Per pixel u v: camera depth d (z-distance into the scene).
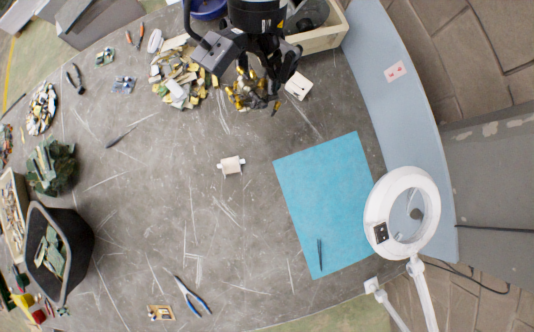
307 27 0.547
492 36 0.305
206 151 0.640
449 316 0.635
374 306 1.418
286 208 0.627
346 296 0.602
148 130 0.644
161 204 0.626
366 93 0.629
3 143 0.619
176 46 0.600
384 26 0.464
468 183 0.357
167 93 0.613
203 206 0.627
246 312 0.598
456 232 0.407
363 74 0.613
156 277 0.605
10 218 0.564
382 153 0.637
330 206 0.626
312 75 0.660
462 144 0.358
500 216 0.265
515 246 0.217
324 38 0.573
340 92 0.656
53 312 0.570
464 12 0.360
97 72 0.663
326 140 0.643
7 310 0.590
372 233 0.318
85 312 0.580
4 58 1.626
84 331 0.569
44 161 0.507
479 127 0.318
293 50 0.256
